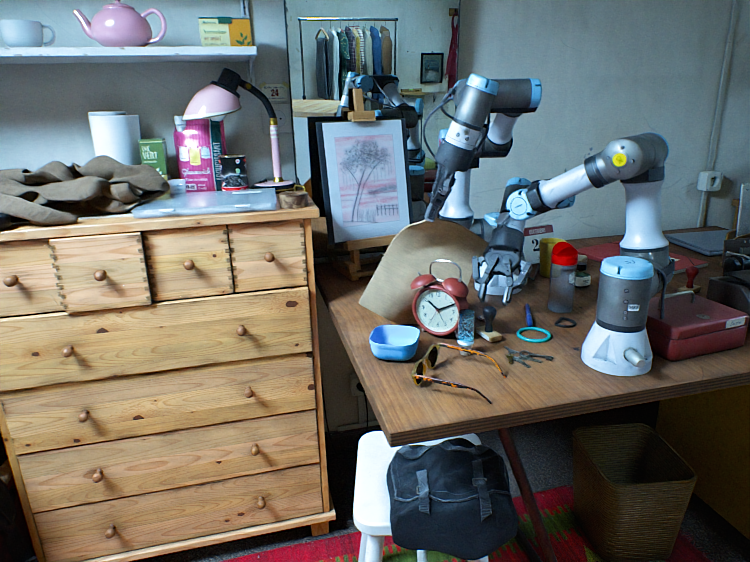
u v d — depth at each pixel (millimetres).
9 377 1247
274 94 1598
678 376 1012
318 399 1480
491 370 1052
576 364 1067
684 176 2037
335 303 1421
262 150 1638
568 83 1814
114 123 1417
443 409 925
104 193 1275
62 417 1314
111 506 1422
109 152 1431
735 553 1528
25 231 1164
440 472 1093
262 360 1397
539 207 1089
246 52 1317
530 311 1309
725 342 1096
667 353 1066
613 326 1017
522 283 1196
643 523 1448
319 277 1633
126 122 1438
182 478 1446
